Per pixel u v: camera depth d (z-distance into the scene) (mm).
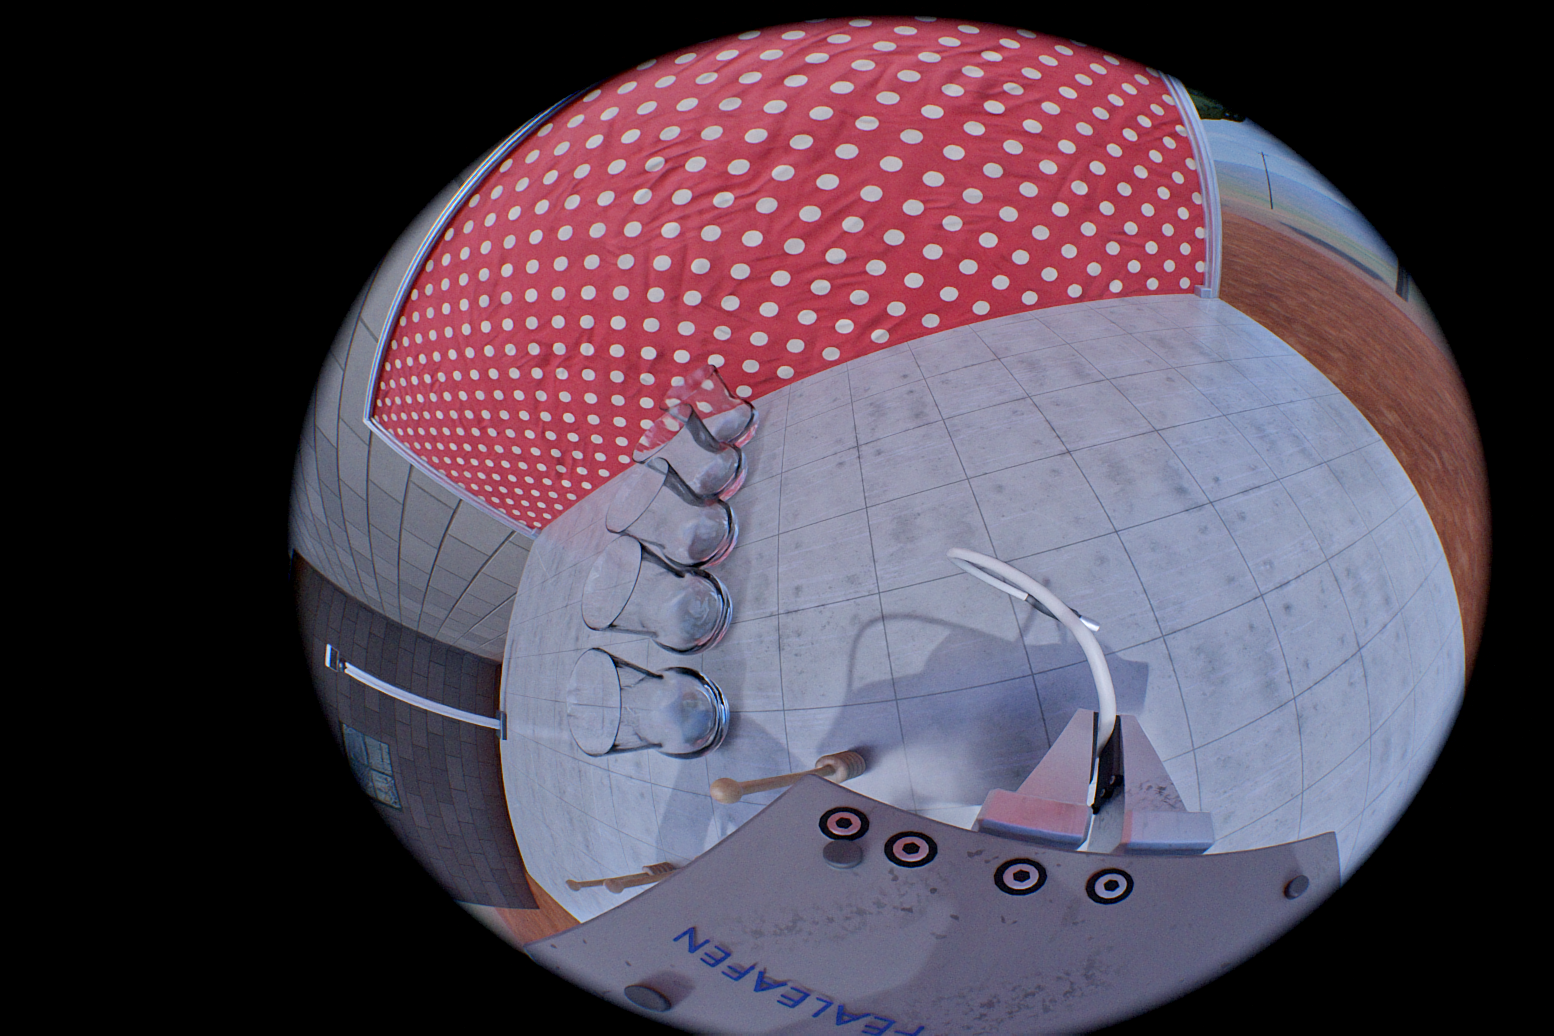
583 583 393
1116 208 204
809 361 405
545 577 468
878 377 370
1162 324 281
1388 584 85
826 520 287
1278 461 172
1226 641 145
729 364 385
